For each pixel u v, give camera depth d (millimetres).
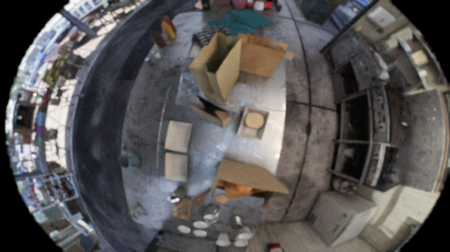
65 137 1533
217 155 619
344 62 1170
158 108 630
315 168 1521
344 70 1328
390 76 631
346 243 578
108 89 1577
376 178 683
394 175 568
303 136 1543
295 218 1479
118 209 1469
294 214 1484
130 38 1639
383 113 694
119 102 1564
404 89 514
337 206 993
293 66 1591
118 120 1550
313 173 1518
